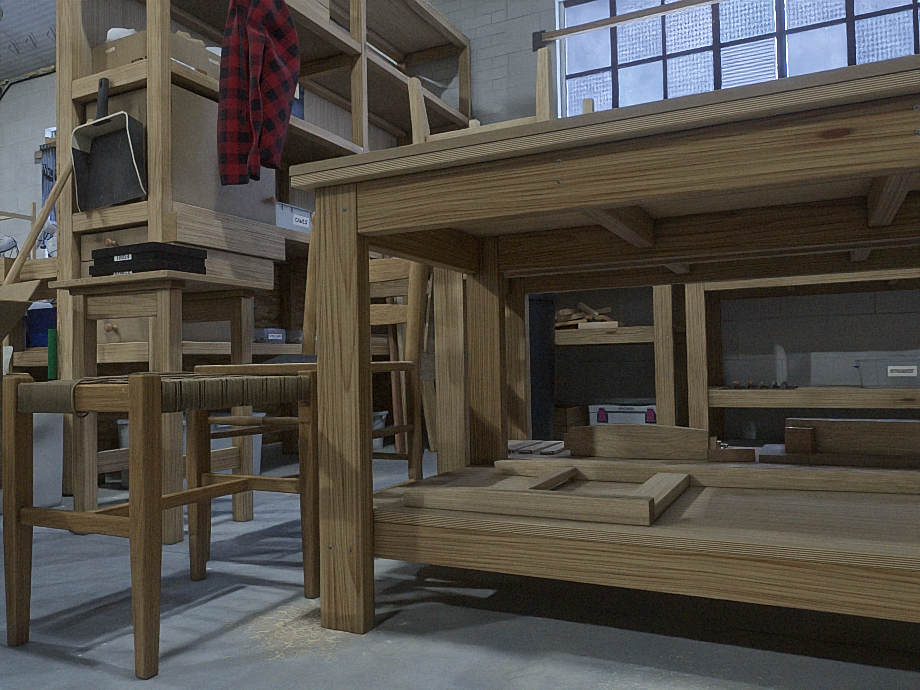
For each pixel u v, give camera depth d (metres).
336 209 1.233
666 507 1.188
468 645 1.141
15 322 1.730
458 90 4.823
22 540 1.183
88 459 1.982
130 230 2.548
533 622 1.236
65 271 2.664
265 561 1.663
